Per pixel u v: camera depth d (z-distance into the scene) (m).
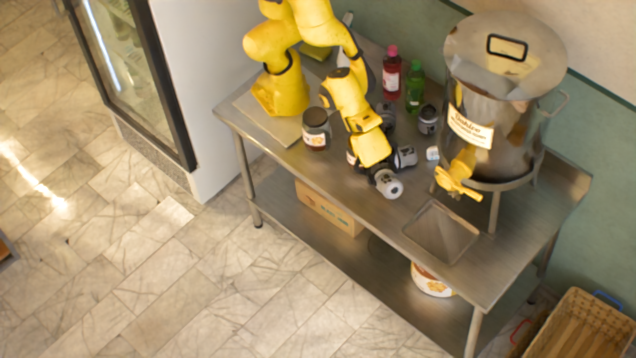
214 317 3.240
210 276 3.351
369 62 2.932
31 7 4.424
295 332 3.181
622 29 2.019
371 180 2.419
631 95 2.148
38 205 3.619
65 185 3.675
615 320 2.794
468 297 2.367
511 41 2.032
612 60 2.117
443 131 2.303
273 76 2.668
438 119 2.758
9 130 3.897
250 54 2.512
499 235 2.478
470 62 2.052
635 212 2.454
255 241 3.437
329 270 3.333
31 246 3.492
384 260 3.090
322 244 3.149
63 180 3.693
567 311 2.921
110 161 3.739
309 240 3.164
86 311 3.289
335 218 3.145
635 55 2.044
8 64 4.169
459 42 2.101
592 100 2.276
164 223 3.519
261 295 3.286
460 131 2.185
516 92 1.994
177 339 3.193
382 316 3.196
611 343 2.872
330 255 3.119
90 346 3.195
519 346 2.931
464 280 2.397
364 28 2.877
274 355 3.129
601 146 2.375
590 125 2.352
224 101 2.868
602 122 2.305
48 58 4.170
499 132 2.106
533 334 3.001
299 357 3.117
